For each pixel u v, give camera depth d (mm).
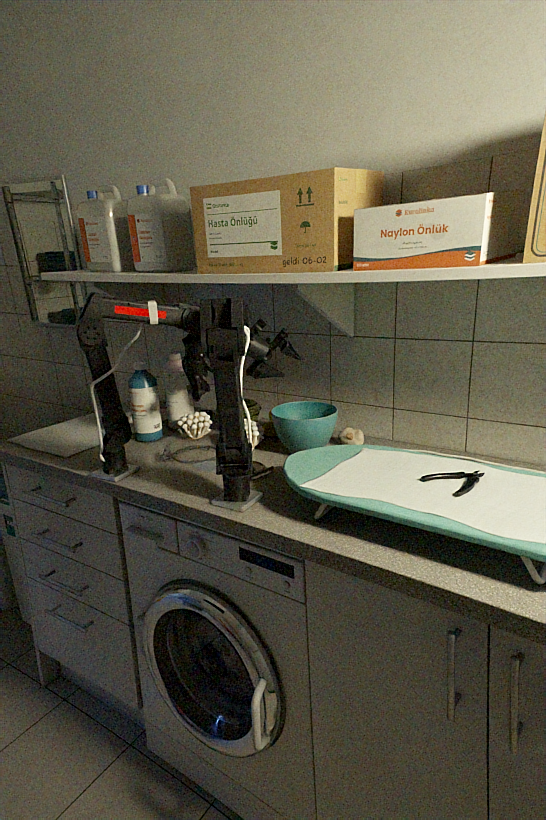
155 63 1782
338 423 1739
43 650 2021
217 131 1716
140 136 1894
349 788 1289
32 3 2007
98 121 1983
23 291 2521
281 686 1363
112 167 2006
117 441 1447
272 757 1440
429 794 1159
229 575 1355
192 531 1386
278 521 1200
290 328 1746
